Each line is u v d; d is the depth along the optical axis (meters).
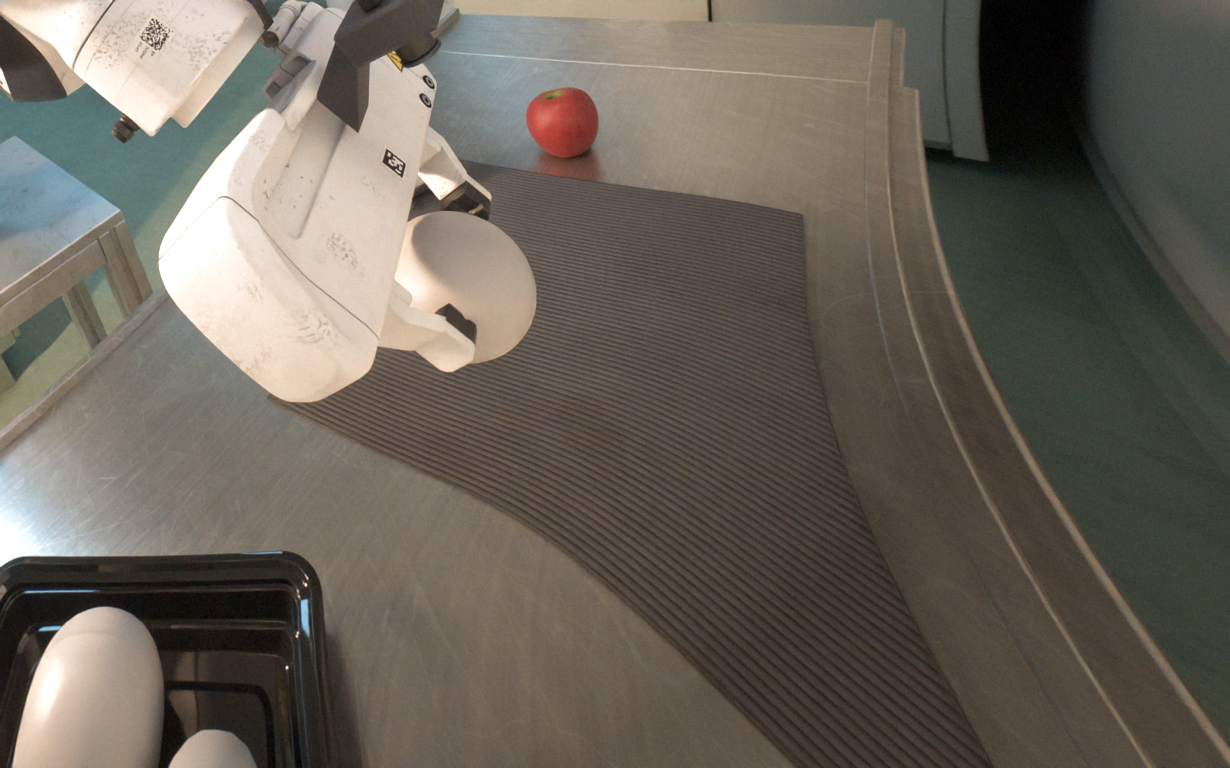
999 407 0.406
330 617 0.360
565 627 0.339
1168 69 0.966
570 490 0.378
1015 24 1.828
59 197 0.922
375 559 0.379
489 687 0.331
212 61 0.263
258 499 0.442
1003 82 1.657
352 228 0.246
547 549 0.360
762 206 0.517
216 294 0.220
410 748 0.325
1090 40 1.312
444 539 0.377
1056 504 0.380
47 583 0.395
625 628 0.338
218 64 0.272
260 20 0.289
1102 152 1.334
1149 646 0.355
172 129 2.739
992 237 1.327
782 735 0.322
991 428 0.398
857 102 0.599
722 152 0.589
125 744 0.313
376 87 0.323
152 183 2.405
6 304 0.773
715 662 0.331
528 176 0.661
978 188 1.413
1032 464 0.390
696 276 0.479
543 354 0.471
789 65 0.667
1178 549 1.034
